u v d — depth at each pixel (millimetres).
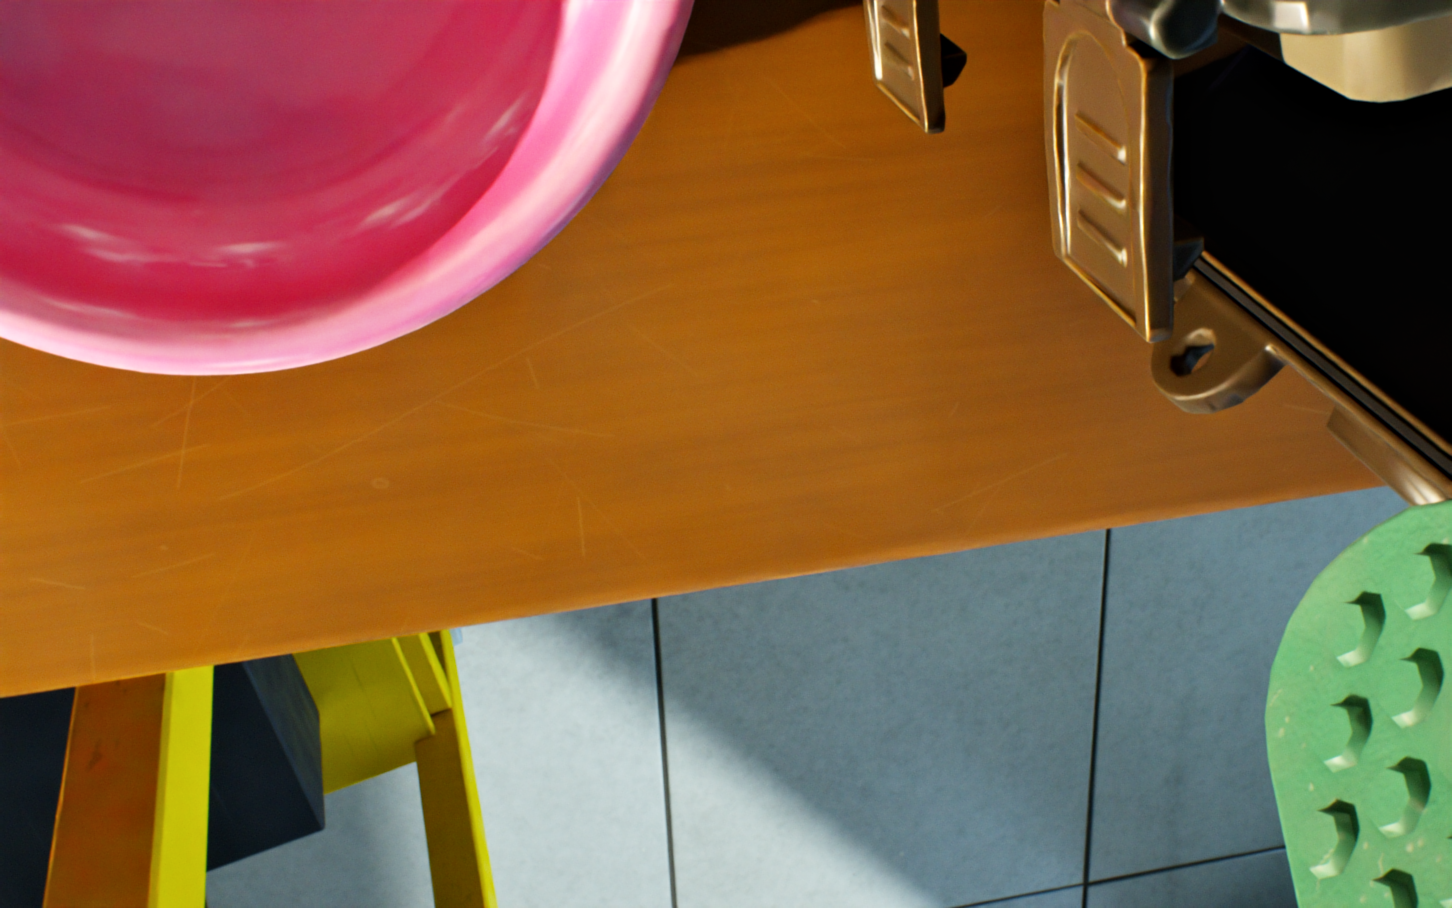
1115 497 318
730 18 266
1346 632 83
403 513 289
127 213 247
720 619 1272
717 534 304
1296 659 87
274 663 903
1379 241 254
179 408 274
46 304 232
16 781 840
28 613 283
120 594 285
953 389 302
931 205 286
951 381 301
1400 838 78
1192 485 321
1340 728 82
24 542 277
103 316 235
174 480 278
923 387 300
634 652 1269
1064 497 316
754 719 1316
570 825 1321
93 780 422
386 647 969
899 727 1349
